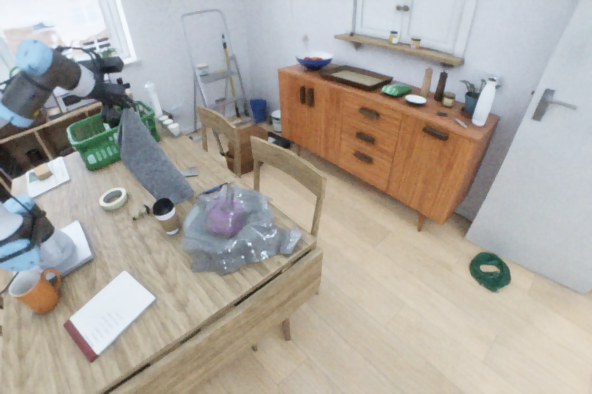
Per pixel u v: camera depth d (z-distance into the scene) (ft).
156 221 2.876
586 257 4.029
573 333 3.871
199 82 7.425
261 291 2.323
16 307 2.063
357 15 5.869
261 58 9.259
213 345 2.153
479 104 3.985
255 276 2.338
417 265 5.227
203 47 8.522
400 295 4.763
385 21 5.473
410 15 5.001
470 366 3.700
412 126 4.668
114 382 1.683
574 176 3.619
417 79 5.545
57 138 6.680
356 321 4.452
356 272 5.193
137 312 2.047
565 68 3.083
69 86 1.574
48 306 2.019
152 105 4.546
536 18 3.478
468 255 5.314
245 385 3.739
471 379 3.556
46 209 3.093
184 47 8.114
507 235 4.882
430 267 5.169
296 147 8.708
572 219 3.917
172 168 2.899
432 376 3.665
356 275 5.143
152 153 2.687
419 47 5.173
